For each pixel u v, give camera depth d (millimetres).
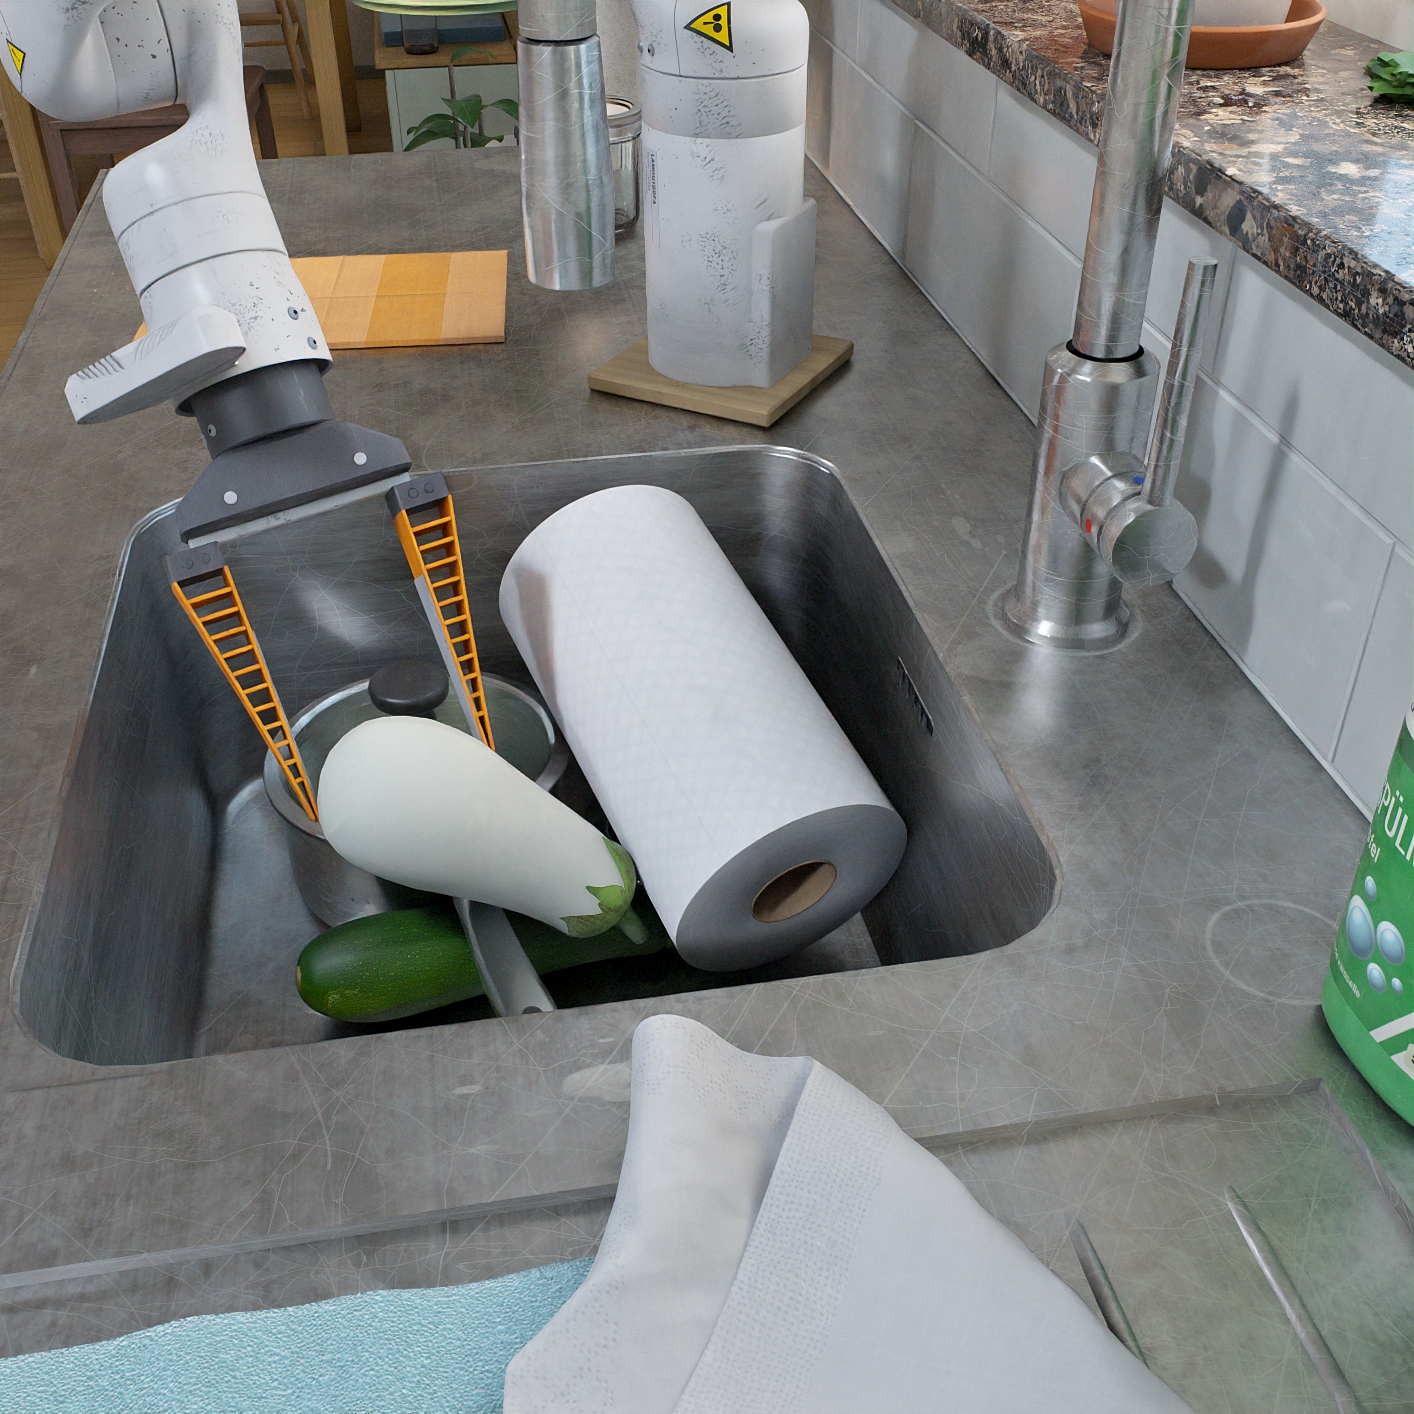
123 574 759
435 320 1017
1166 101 575
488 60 3671
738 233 858
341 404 919
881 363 964
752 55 806
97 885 635
